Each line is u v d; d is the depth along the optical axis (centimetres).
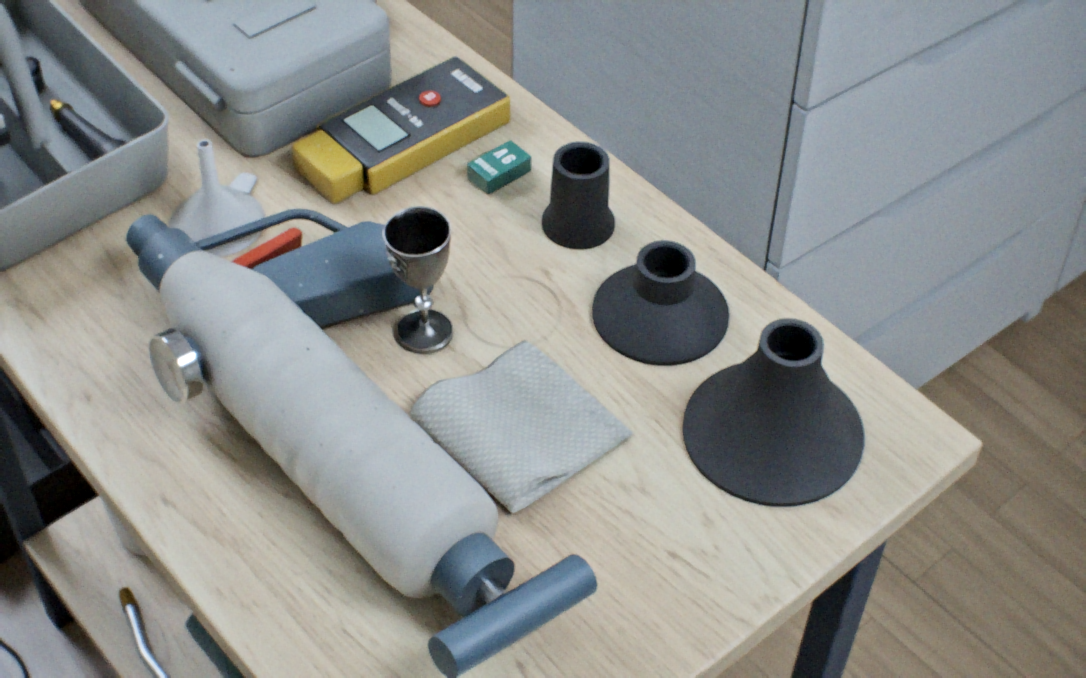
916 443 99.0
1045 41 161.5
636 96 161.2
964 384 205.8
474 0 261.7
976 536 189.0
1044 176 182.5
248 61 113.1
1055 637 178.9
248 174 114.7
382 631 89.1
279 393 91.9
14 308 105.7
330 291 101.3
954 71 152.6
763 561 92.8
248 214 110.5
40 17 123.3
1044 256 197.8
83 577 161.6
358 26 116.0
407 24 127.8
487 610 84.1
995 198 177.0
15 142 115.0
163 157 111.8
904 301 177.6
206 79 114.5
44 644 176.1
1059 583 184.1
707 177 157.3
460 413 97.3
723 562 92.7
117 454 97.3
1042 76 166.1
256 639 88.5
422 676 87.1
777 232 151.6
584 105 170.3
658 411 100.5
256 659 87.6
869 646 178.3
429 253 96.2
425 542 85.6
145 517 94.1
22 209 104.9
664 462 97.7
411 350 103.4
